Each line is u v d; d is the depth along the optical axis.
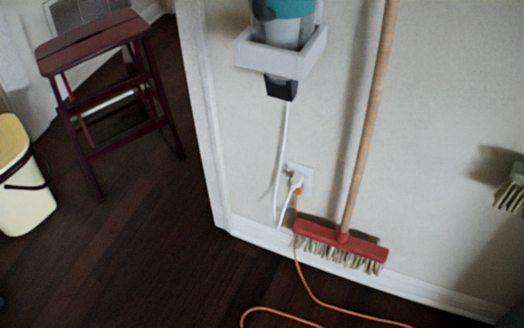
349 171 0.962
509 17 0.529
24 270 1.300
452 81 0.668
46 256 1.345
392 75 0.721
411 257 1.102
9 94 1.522
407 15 0.620
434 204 0.911
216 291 1.273
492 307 1.096
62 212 1.479
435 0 0.576
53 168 1.634
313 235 1.102
